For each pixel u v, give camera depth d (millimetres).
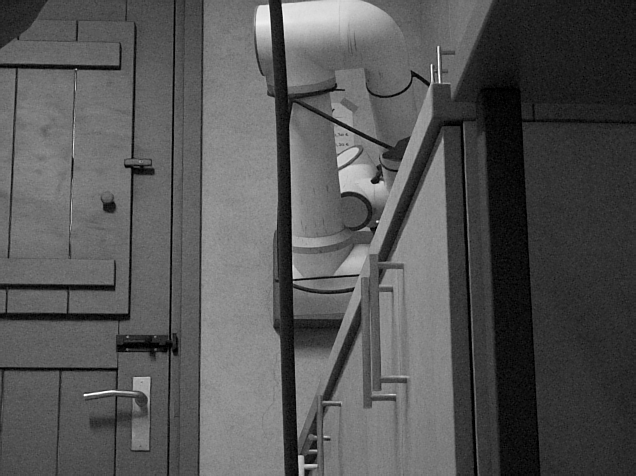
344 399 2503
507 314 1452
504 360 1439
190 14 3866
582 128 1588
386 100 2807
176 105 3809
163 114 3804
